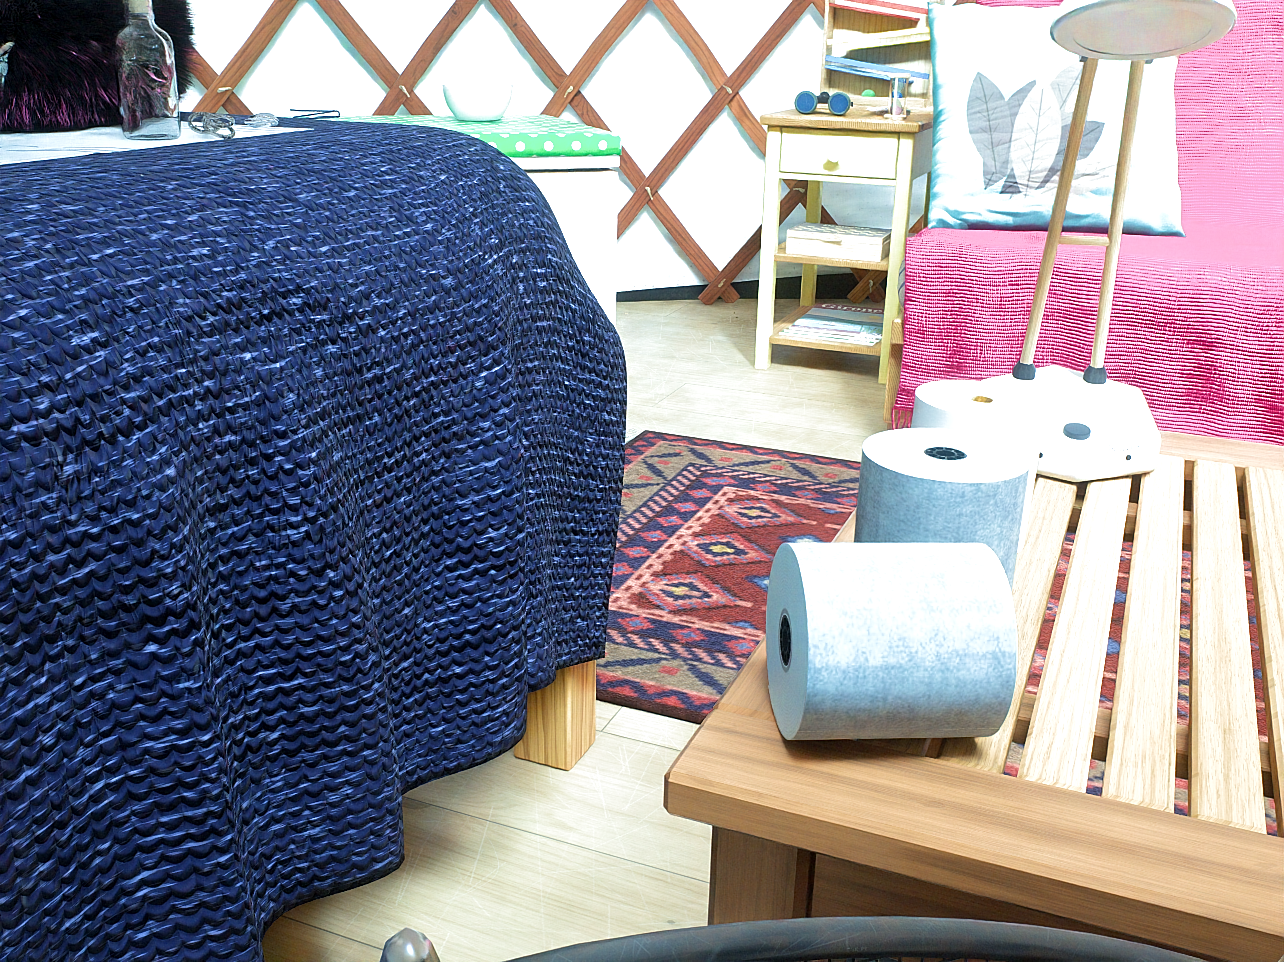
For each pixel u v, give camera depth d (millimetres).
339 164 891
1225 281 1935
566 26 3099
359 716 810
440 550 943
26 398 590
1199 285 1947
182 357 680
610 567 1222
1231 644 587
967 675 464
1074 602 627
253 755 778
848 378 2708
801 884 488
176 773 681
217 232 743
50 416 600
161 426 659
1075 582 649
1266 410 1940
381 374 843
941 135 2275
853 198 3385
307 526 755
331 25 2894
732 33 3205
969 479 557
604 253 2528
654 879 1116
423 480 915
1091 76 758
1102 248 2106
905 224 2544
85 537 621
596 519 1187
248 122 984
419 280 887
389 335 849
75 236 662
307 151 892
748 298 3460
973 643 463
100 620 638
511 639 987
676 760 487
